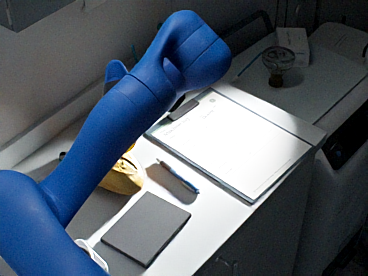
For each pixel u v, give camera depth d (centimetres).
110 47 134.9
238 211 113.7
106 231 108.9
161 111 71.7
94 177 70.6
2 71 111.6
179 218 110.8
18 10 98.6
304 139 128.4
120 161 114.0
